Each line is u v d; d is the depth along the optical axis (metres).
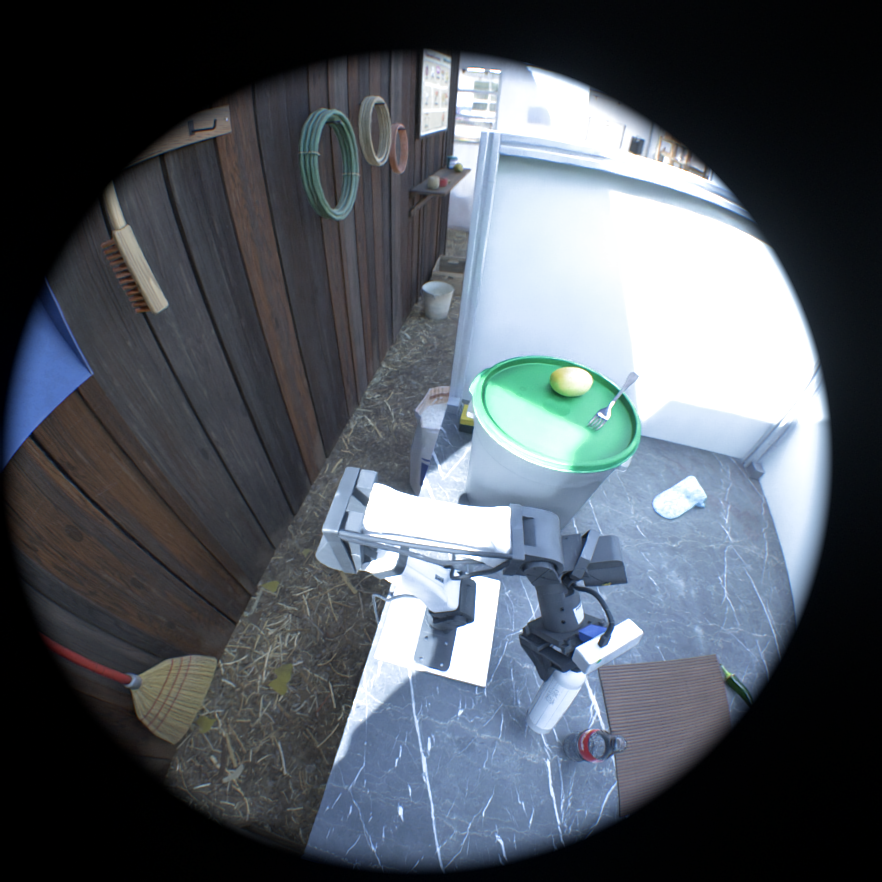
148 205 0.663
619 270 0.777
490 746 0.583
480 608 0.734
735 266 0.682
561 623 0.459
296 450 1.641
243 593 1.438
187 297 0.856
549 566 0.405
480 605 0.738
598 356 0.951
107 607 0.789
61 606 0.654
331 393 1.890
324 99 1.119
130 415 0.776
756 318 0.745
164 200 0.698
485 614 0.727
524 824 0.499
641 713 0.608
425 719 0.611
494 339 0.998
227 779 1.078
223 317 1.000
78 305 0.586
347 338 1.926
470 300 0.901
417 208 2.546
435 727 0.603
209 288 0.917
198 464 1.043
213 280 0.923
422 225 2.881
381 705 0.624
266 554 1.573
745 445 1.013
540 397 0.725
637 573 0.802
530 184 0.699
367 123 1.315
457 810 0.517
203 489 1.088
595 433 0.666
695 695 0.621
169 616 1.022
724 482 0.987
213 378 1.026
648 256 0.735
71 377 0.540
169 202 0.713
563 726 0.603
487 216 0.737
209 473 1.101
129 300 0.699
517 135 0.608
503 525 0.422
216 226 0.874
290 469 1.624
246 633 1.427
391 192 1.993
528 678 0.659
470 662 0.666
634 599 0.761
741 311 0.748
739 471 1.017
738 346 0.811
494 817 0.509
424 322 3.083
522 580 0.789
